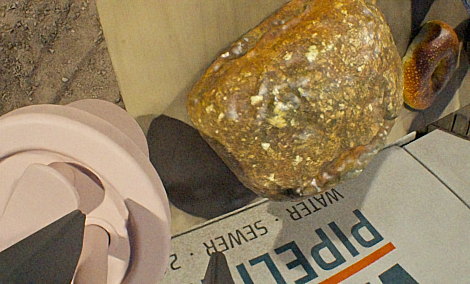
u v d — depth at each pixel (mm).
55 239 59
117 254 106
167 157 269
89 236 94
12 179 92
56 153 92
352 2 195
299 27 198
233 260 596
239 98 202
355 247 579
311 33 193
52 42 871
